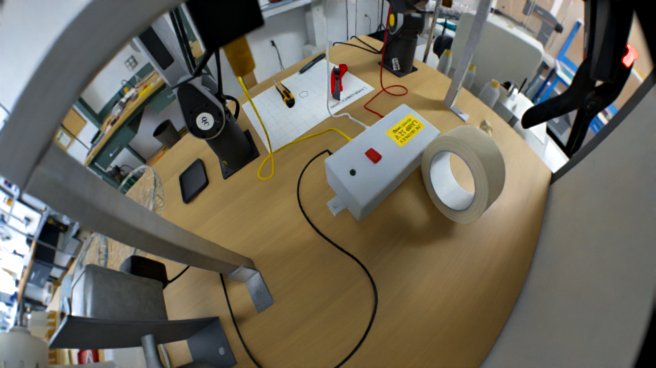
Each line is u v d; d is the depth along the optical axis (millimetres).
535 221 184
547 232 158
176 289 234
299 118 367
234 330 201
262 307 209
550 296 95
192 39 1190
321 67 461
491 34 300
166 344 191
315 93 402
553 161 342
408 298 192
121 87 1005
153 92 915
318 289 216
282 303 213
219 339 192
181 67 164
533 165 229
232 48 80
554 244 130
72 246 1192
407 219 238
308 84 426
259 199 290
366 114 346
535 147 386
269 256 244
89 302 64
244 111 416
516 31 249
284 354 182
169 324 127
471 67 358
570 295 66
